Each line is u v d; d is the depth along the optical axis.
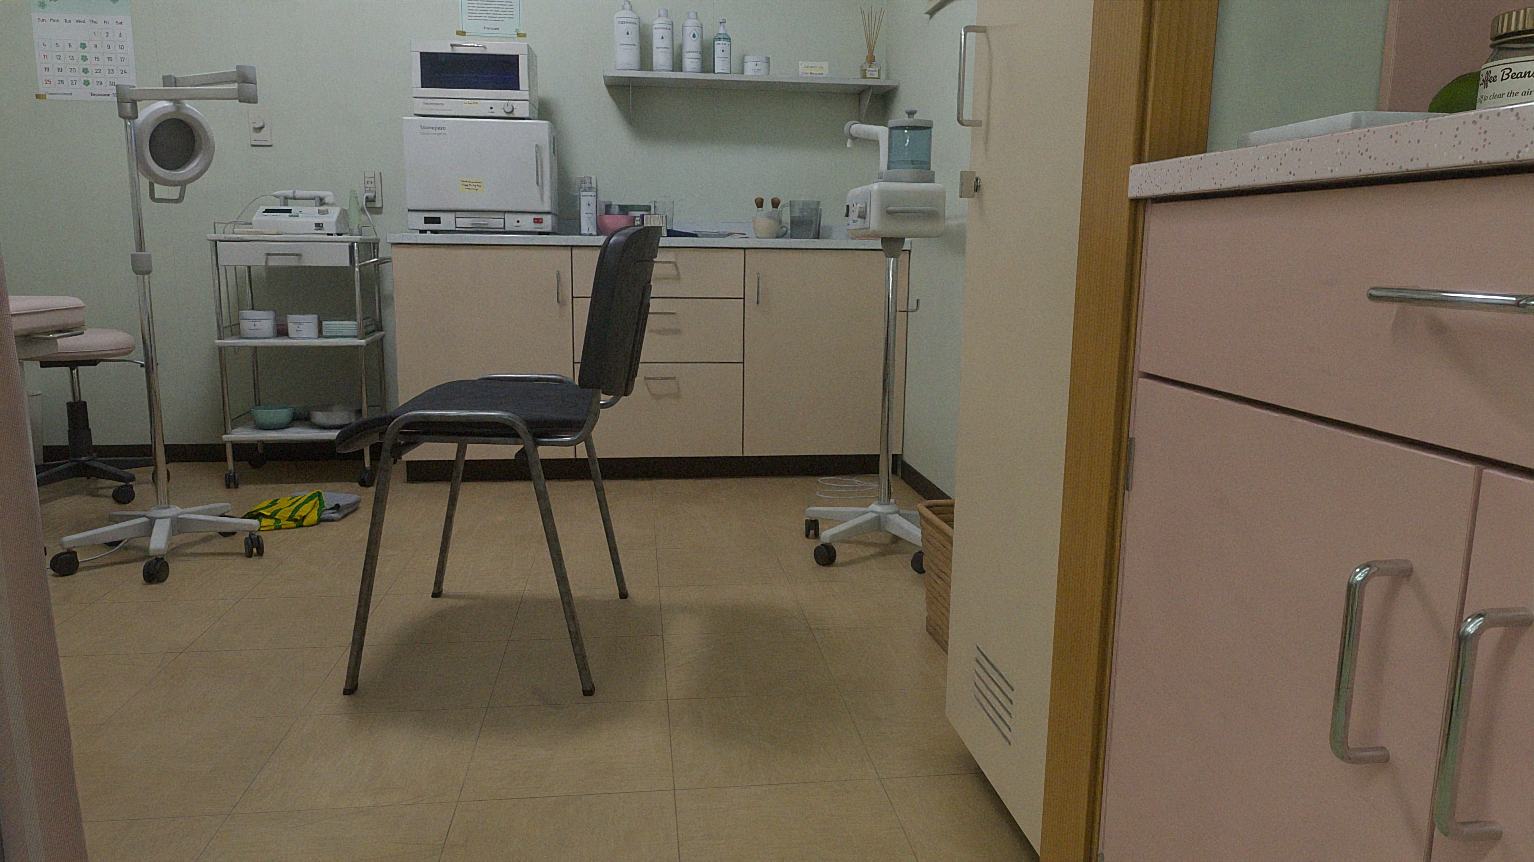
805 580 2.437
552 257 3.264
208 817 1.405
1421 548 0.606
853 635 2.095
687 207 3.720
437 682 1.846
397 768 1.542
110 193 3.468
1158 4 0.898
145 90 2.352
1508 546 0.545
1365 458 0.651
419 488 3.298
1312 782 0.706
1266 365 0.753
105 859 1.307
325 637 2.048
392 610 2.203
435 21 3.506
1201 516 0.841
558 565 1.757
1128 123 0.933
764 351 3.403
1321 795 0.697
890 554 2.653
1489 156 0.537
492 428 1.748
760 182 3.738
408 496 3.193
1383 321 0.635
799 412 3.453
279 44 3.457
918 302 2.588
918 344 3.325
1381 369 0.637
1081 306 1.035
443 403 2.000
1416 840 0.612
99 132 3.432
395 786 1.491
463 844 1.350
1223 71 0.927
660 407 3.390
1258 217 0.760
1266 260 0.751
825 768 1.559
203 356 3.595
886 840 1.371
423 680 1.853
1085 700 1.034
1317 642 0.699
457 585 2.370
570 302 3.295
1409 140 0.592
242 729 1.659
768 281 3.365
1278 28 0.926
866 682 1.869
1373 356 0.644
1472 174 0.599
